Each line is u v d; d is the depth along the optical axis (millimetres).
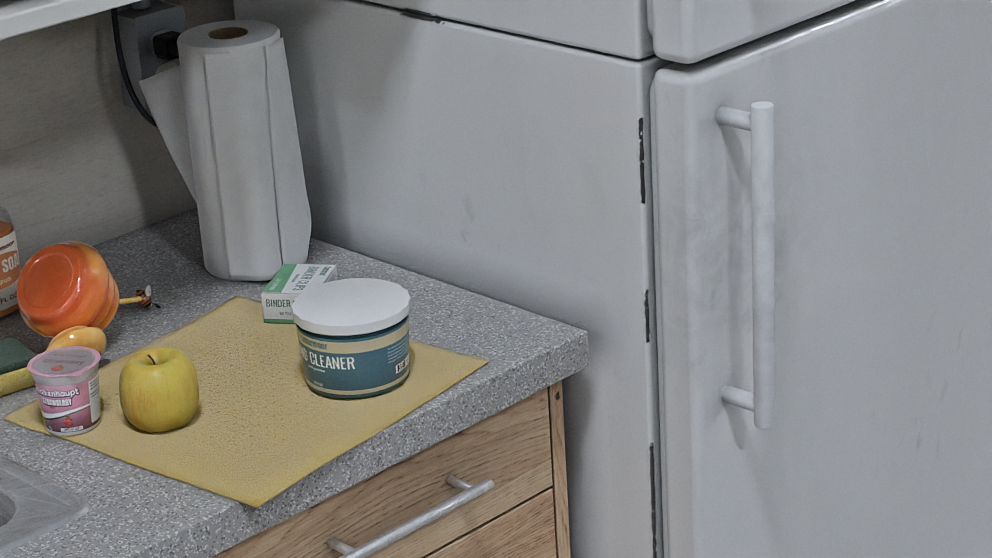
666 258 2050
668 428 2127
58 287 2080
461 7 2145
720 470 2141
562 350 2100
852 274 2233
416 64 2225
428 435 1986
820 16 2114
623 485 2205
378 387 1997
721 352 2093
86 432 1968
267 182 2257
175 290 2287
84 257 2088
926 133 2272
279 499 1863
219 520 1816
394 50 2244
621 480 2205
